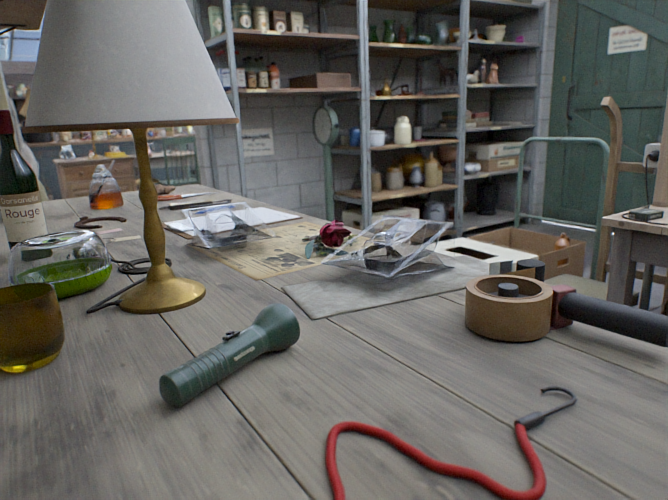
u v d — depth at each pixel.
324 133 3.644
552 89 4.565
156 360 0.563
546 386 0.465
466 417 0.434
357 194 3.944
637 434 0.402
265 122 3.697
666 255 1.510
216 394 0.488
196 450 0.406
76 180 4.216
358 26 3.362
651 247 1.542
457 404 0.454
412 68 4.344
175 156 5.767
